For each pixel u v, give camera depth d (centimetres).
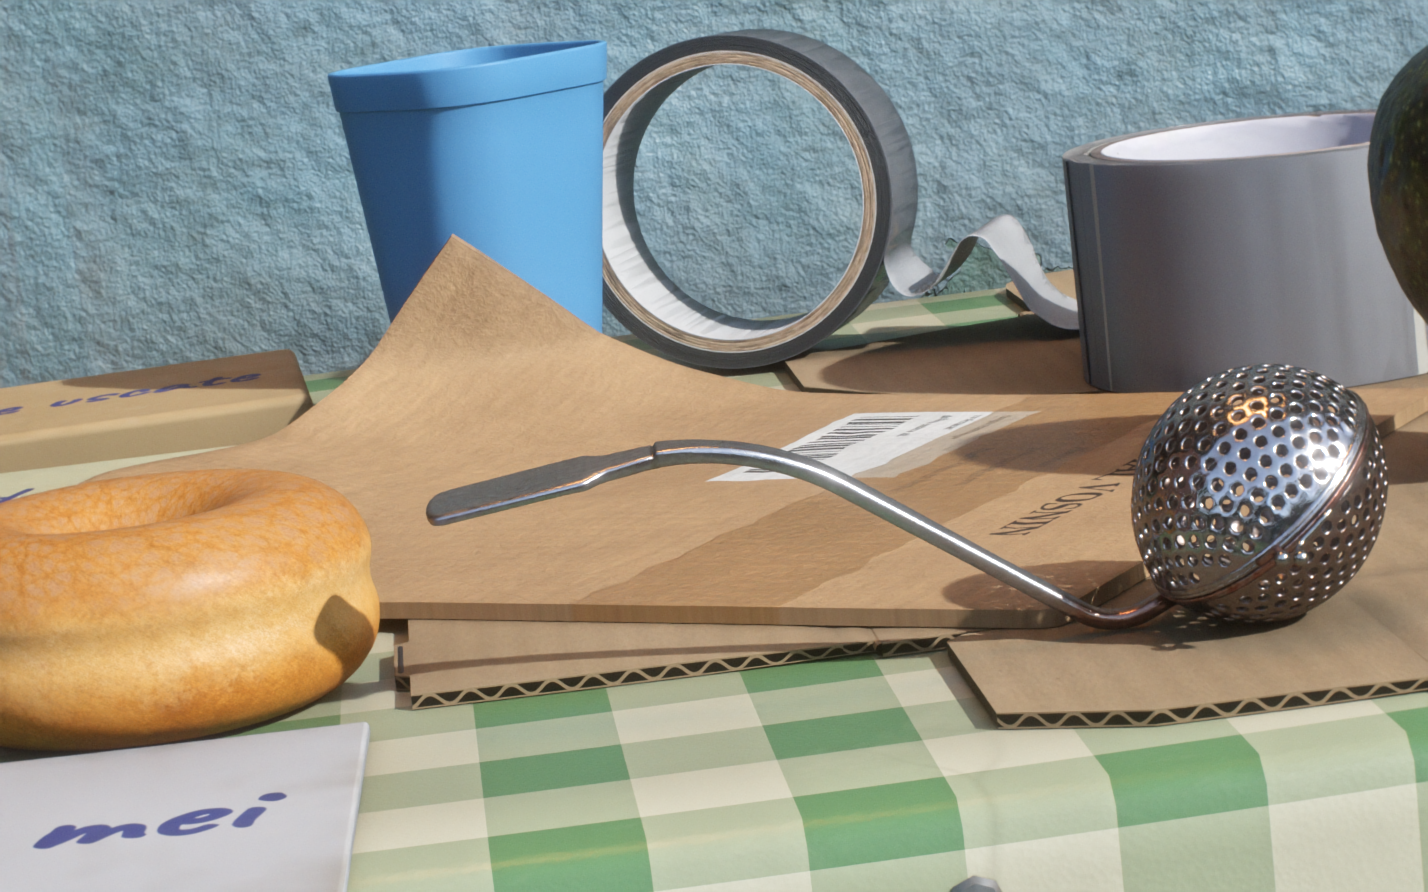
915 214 108.3
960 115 118.6
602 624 74.1
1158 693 63.4
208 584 68.0
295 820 61.8
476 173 96.2
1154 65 118.9
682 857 59.3
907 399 93.8
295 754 66.3
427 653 73.3
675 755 64.5
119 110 116.5
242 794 63.9
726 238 118.6
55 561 68.1
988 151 118.9
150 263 117.3
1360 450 65.6
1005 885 59.6
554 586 76.4
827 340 110.4
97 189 116.8
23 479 93.8
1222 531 65.3
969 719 64.6
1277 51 119.1
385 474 91.0
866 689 67.6
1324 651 64.9
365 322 118.1
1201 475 65.5
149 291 117.4
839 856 59.4
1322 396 66.0
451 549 81.6
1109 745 61.7
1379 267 90.3
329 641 69.8
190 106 116.7
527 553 80.2
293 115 117.0
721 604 72.9
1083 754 61.4
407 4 116.7
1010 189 119.1
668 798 61.8
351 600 70.7
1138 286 92.1
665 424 94.5
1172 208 90.9
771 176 118.5
